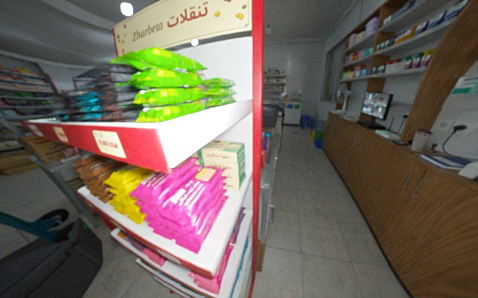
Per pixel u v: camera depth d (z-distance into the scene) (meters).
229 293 0.269
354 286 0.685
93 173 0.266
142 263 0.484
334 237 1.029
